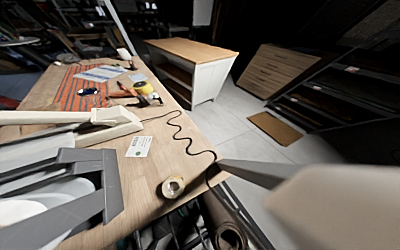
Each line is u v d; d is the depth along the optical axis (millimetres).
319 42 5090
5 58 2270
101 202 169
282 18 2779
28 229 95
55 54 2987
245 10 2865
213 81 1095
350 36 1085
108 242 173
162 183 233
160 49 970
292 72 1175
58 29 2249
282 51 1153
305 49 1129
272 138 1231
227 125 1356
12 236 86
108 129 251
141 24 5697
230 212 79
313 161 1051
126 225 187
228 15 3194
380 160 1070
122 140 306
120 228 185
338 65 828
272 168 97
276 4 2738
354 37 1071
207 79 998
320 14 1167
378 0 920
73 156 169
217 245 194
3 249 80
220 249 189
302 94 1236
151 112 389
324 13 1143
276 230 717
